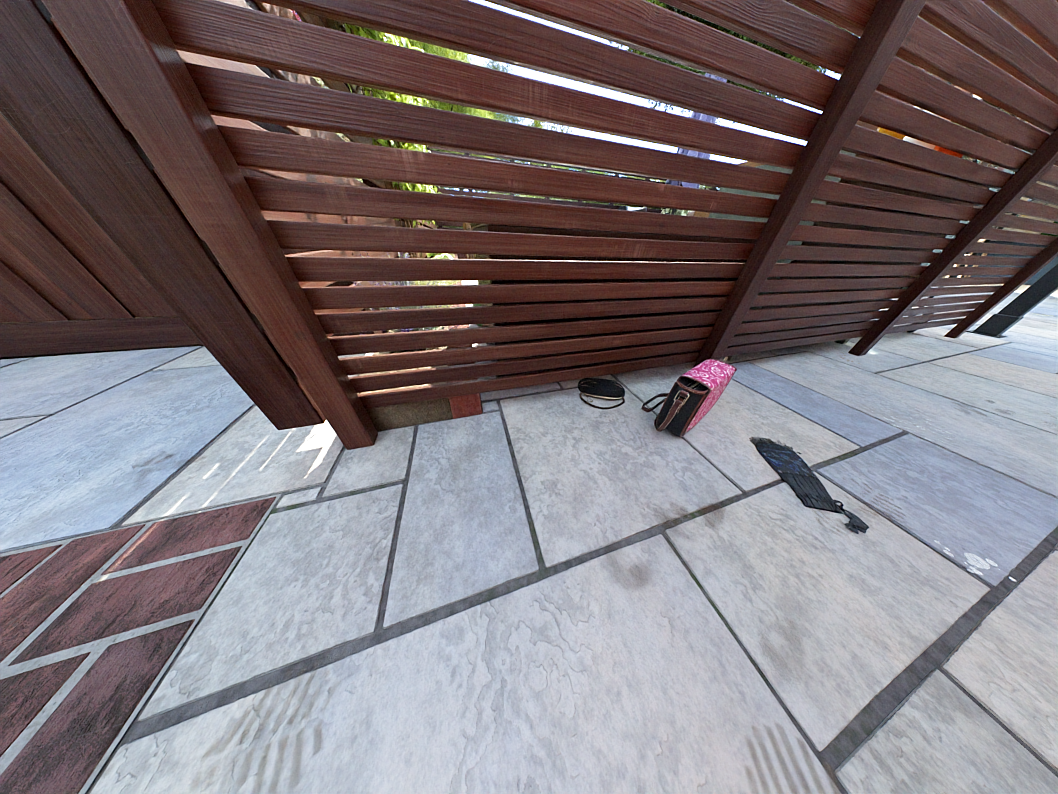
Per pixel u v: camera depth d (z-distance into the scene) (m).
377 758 0.269
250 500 0.516
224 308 0.411
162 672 0.315
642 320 0.761
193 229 0.355
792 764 0.275
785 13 0.442
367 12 0.313
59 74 0.260
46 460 0.577
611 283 0.652
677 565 0.441
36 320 0.944
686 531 0.493
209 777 0.256
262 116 0.333
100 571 0.403
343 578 0.405
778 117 0.542
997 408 0.941
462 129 0.399
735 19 0.426
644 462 0.644
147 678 0.309
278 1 0.293
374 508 0.509
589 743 0.282
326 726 0.285
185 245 0.357
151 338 1.075
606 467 0.624
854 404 0.925
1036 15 0.591
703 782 0.264
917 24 0.521
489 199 0.463
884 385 1.065
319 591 0.390
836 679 0.332
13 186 0.776
